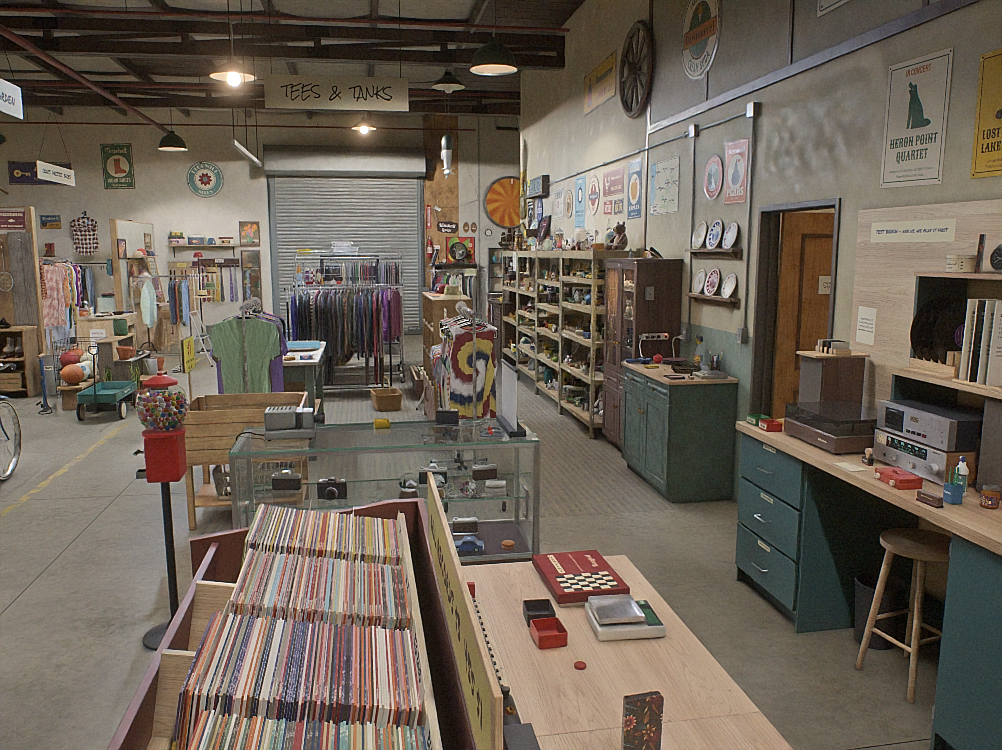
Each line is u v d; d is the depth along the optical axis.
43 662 3.461
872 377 4.063
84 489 6.023
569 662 1.975
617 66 8.032
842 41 4.277
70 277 12.231
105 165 15.770
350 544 2.197
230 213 16.322
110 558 4.659
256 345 5.733
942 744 2.816
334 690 1.461
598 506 5.618
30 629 3.767
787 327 5.313
